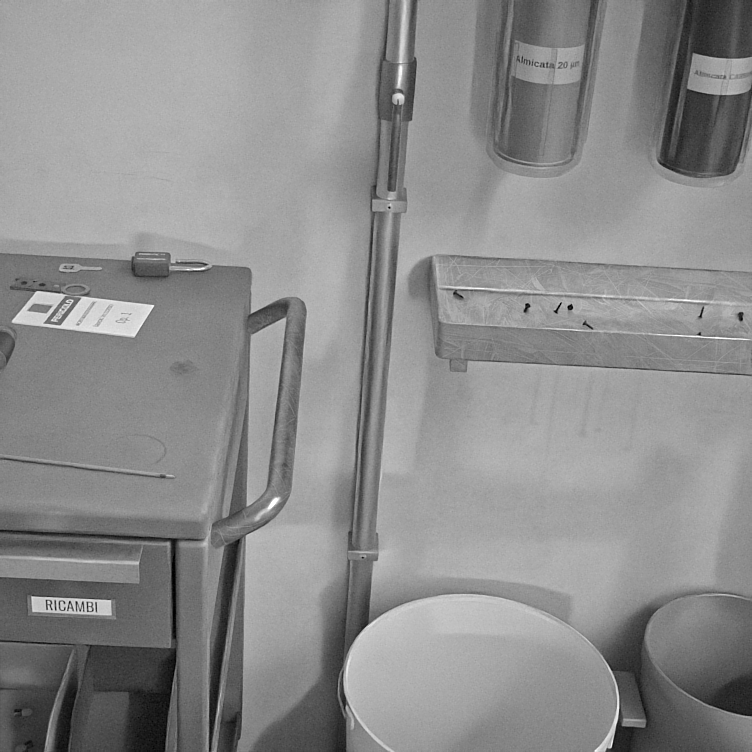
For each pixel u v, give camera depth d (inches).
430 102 63.41
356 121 63.86
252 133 64.13
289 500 74.55
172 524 46.94
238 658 76.05
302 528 75.49
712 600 76.89
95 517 46.79
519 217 66.30
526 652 75.87
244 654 79.99
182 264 64.88
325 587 77.54
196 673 50.30
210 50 62.16
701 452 73.10
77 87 62.99
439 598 75.18
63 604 48.73
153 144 64.38
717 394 71.31
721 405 71.64
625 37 61.93
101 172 65.07
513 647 76.14
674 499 74.61
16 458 49.01
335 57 62.34
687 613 77.00
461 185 65.46
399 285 68.10
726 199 65.87
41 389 53.65
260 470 73.57
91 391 53.76
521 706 77.41
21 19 61.42
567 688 74.48
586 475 73.81
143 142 64.33
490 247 67.09
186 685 50.59
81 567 46.67
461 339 60.74
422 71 62.68
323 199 65.79
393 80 60.90
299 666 80.46
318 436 72.50
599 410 71.77
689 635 77.65
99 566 46.65
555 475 73.80
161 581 48.27
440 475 73.77
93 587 48.39
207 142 64.34
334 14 61.36
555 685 75.22
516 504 74.74
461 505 74.76
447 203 65.92
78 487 47.82
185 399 53.69
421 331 69.39
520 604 75.01
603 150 64.61
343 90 63.11
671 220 66.41
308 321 69.08
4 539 47.26
